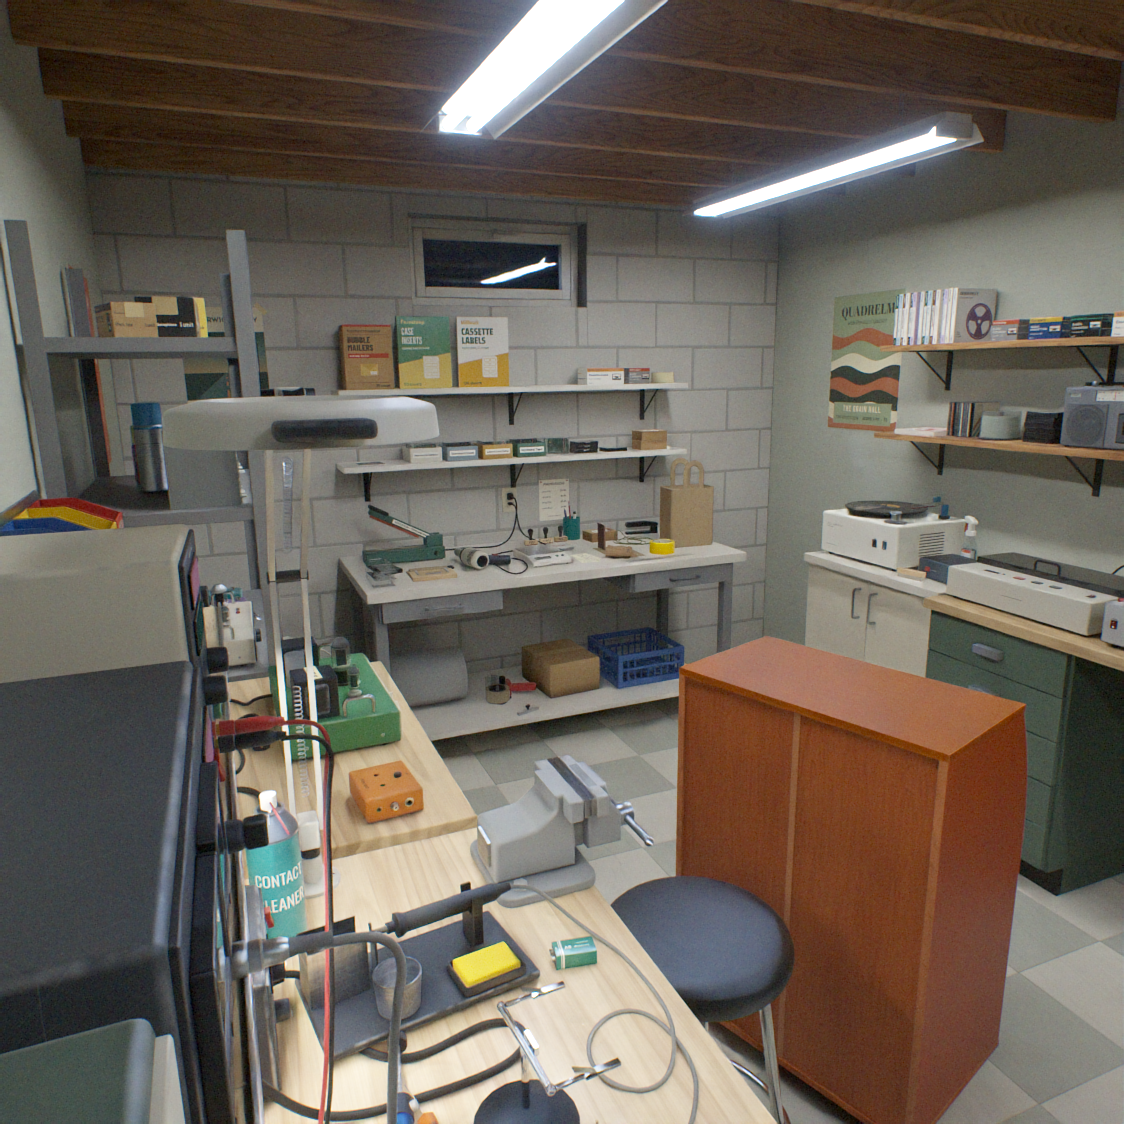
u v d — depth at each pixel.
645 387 3.787
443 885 1.064
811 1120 1.764
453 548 3.729
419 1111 0.740
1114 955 2.240
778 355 4.241
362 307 3.462
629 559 3.500
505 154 3.103
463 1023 0.839
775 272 4.177
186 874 0.254
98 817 0.275
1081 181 2.724
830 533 3.327
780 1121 1.495
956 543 3.131
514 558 3.432
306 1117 0.711
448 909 0.910
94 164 2.968
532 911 1.011
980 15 1.857
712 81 2.500
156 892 0.235
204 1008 0.232
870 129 2.743
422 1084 0.768
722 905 1.472
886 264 3.523
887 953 1.591
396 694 1.696
